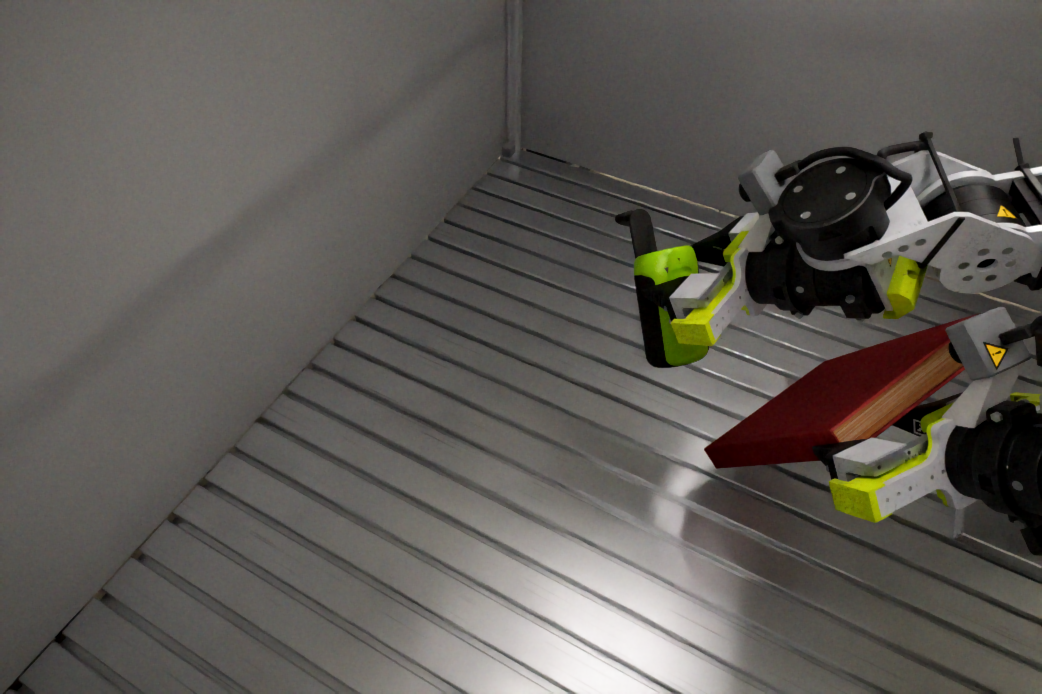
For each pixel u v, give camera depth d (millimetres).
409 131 840
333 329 856
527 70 1026
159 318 587
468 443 774
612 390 811
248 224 643
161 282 573
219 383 694
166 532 688
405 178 875
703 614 639
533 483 728
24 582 563
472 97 958
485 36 924
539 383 817
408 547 692
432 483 727
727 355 848
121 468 614
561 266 953
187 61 514
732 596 650
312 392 805
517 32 966
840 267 432
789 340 866
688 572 665
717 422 782
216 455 735
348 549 677
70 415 541
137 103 490
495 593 658
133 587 650
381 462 743
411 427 774
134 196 517
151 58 486
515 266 952
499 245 981
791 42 811
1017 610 649
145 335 580
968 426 404
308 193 707
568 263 958
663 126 981
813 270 471
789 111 873
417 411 788
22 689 602
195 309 622
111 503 619
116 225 512
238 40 550
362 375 822
